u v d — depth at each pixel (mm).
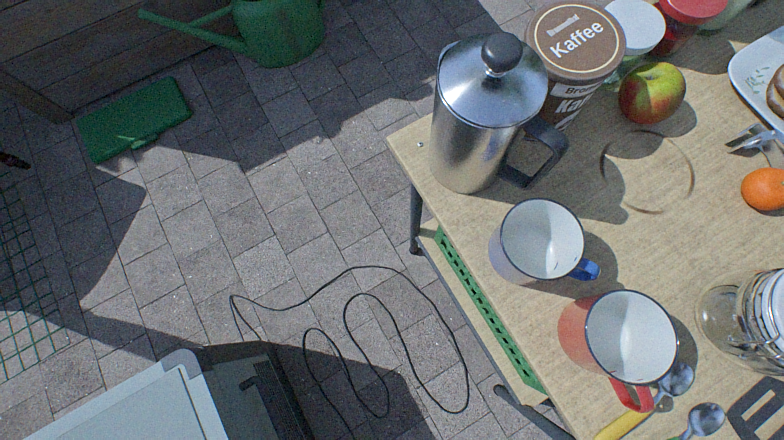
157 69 1397
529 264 441
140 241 1236
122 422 685
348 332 1134
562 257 418
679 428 392
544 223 438
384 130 1336
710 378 405
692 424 388
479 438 1050
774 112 487
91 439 678
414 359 1114
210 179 1295
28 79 1195
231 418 722
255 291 1181
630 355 402
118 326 1159
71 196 1287
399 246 1213
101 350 1139
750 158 477
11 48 1099
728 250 444
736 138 486
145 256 1221
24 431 1079
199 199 1274
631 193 467
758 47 507
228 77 1414
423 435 1055
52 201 1284
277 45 1314
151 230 1246
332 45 1447
